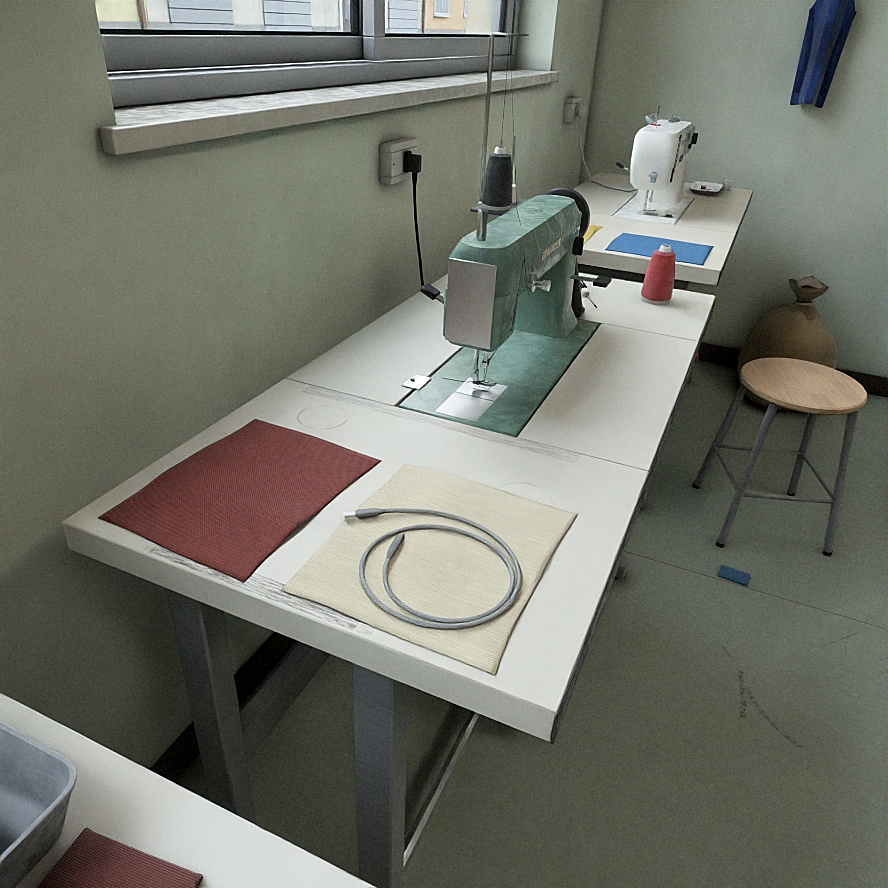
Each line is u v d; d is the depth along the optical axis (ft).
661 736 4.729
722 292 9.673
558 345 4.060
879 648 5.497
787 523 6.860
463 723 4.751
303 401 3.344
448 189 5.898
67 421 2.977
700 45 8.513
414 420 3.231
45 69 2.520
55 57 2.543
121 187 2.936
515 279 3.207
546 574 2.362
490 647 2.069
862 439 8.368
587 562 2.424
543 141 7.894
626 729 4.764
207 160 3.340
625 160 9.432
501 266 3.085
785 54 8.212
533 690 1.948
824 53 7.776
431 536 2.500
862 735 4.802
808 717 4.911
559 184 8.905
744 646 5.456
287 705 3.593
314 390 3.446
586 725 4.778
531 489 2.791
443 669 2.001
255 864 1.520
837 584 6.122
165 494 2.648
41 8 2.455
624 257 5.739
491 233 3.292
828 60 7.877
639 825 4.193
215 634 2.817
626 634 5.512
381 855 2.946
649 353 4.015
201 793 4.250
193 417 3.694
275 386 3.466
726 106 8.683
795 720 4.885
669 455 7.867
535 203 3.884
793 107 8.408
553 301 4.120
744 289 9.540
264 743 4.558
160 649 3.915
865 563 6.384
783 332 8.512
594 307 4.638
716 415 8.739
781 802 4.357
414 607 2.198
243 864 1.519
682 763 4.561
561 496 2.758
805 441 6.870
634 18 8.668
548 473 2.895
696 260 5.679
